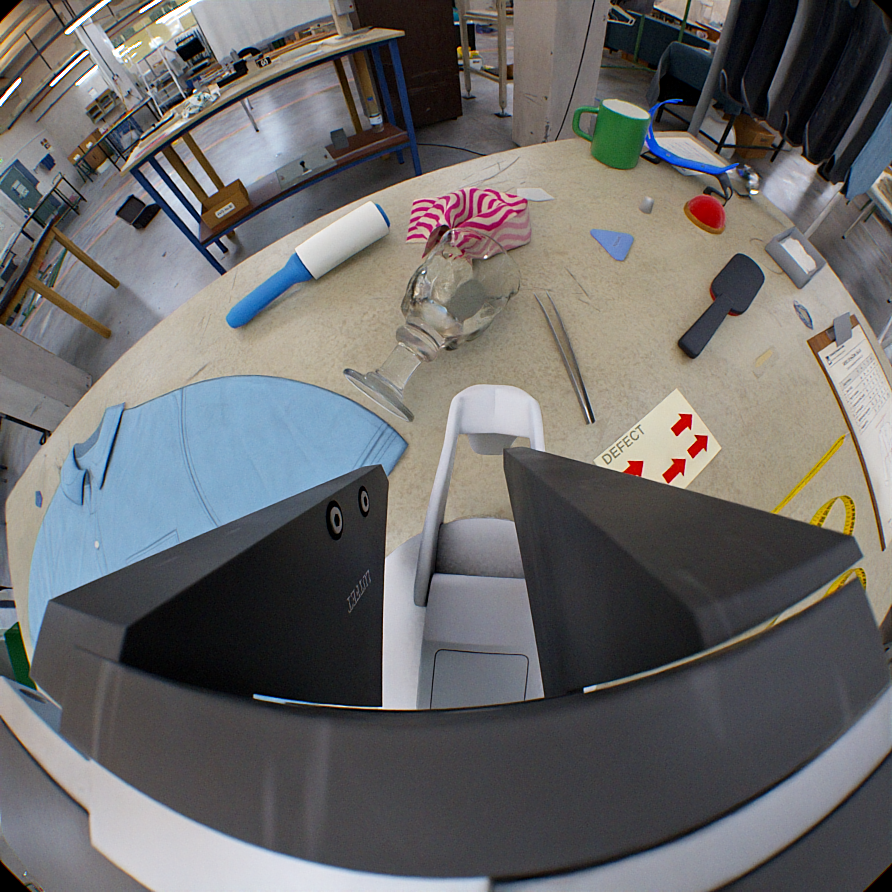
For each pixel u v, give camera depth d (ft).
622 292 1.051
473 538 0.355
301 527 0.170
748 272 0.990
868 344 0.875
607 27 6.573
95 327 4.854
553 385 0.984
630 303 1.037
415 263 1.157
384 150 4.299
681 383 0.947
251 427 1.035
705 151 1.311
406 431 0.990
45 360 3.674
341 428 1.001
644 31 5.631
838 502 0.758
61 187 10.748
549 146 1.333
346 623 0.202
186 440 1.054
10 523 1.129
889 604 0.565
